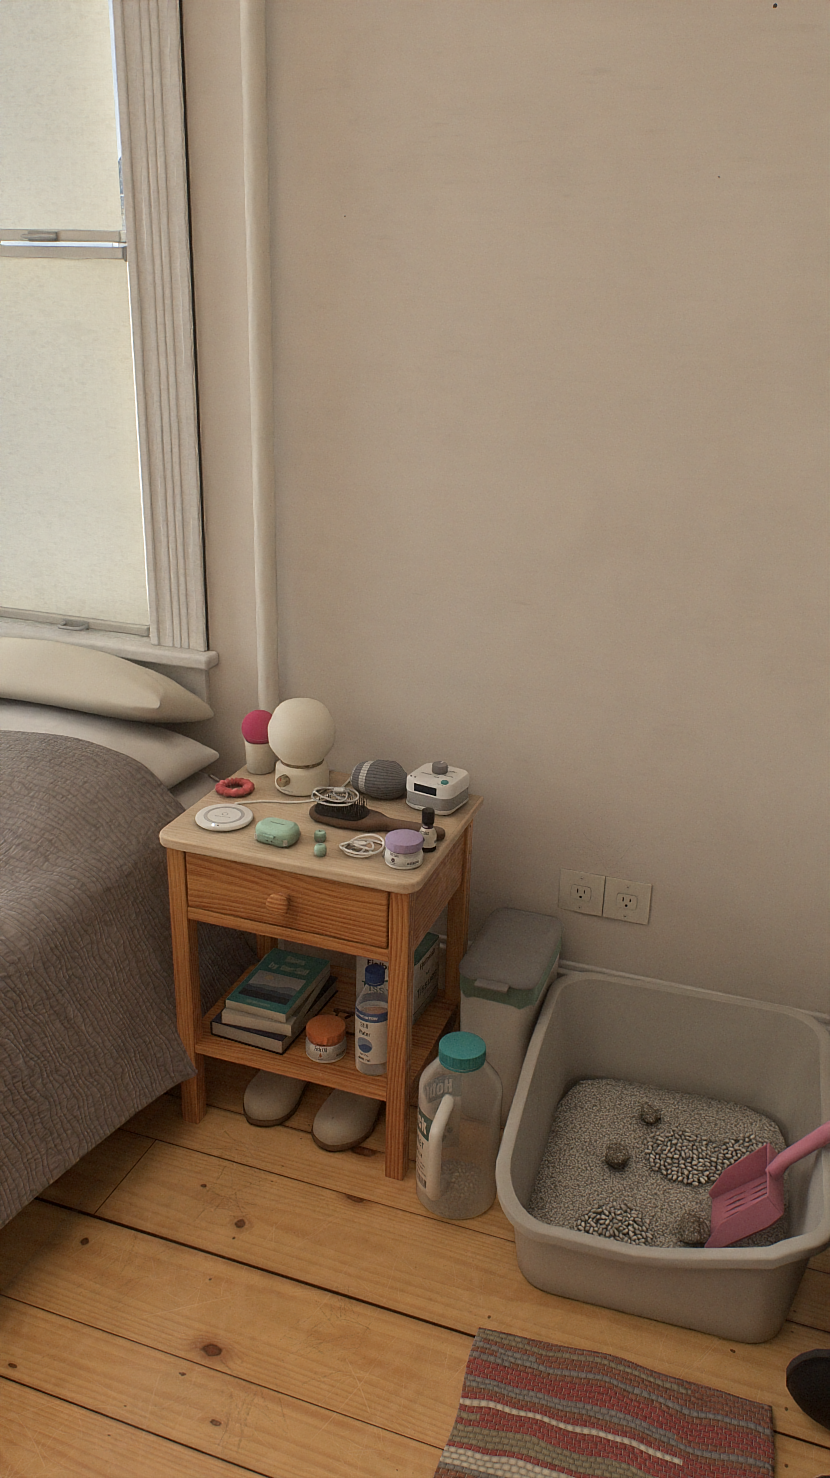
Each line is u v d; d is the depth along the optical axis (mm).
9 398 2265
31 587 2397
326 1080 1934
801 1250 1532
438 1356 1634
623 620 1977
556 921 2137
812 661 1893
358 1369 1612
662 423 1849
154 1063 1934
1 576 2415
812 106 1638
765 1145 1801
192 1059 2018
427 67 1793
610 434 1882
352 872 1761
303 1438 1515
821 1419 1512
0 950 1658
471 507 2002
